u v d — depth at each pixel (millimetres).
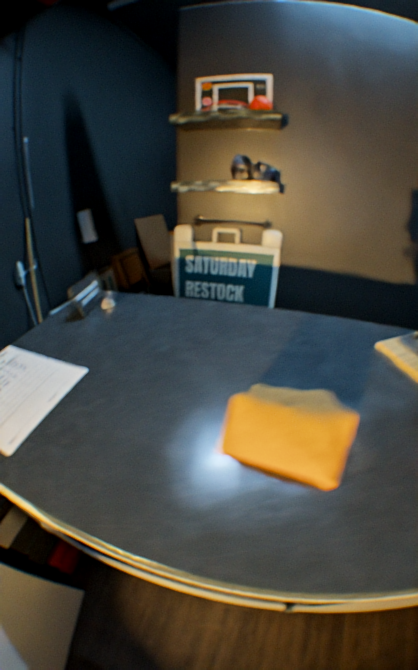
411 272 1395
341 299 1653
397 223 1268
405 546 184
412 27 476
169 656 526
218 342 544
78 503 246
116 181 2326
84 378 440
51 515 226
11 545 506
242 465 303
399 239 1316
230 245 1577
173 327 597
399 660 353
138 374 453
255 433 297
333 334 575
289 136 1183
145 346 530
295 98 1036
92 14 966
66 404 382
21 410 361
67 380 432
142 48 1795
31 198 1407
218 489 275
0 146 1010
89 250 2208
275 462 288
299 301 1749
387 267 1437
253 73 995
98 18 1048
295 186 1346
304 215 1430
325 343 542
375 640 479
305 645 540
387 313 1599
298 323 618
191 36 891
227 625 654
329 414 297
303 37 773
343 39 709
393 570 165
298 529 227
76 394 404
